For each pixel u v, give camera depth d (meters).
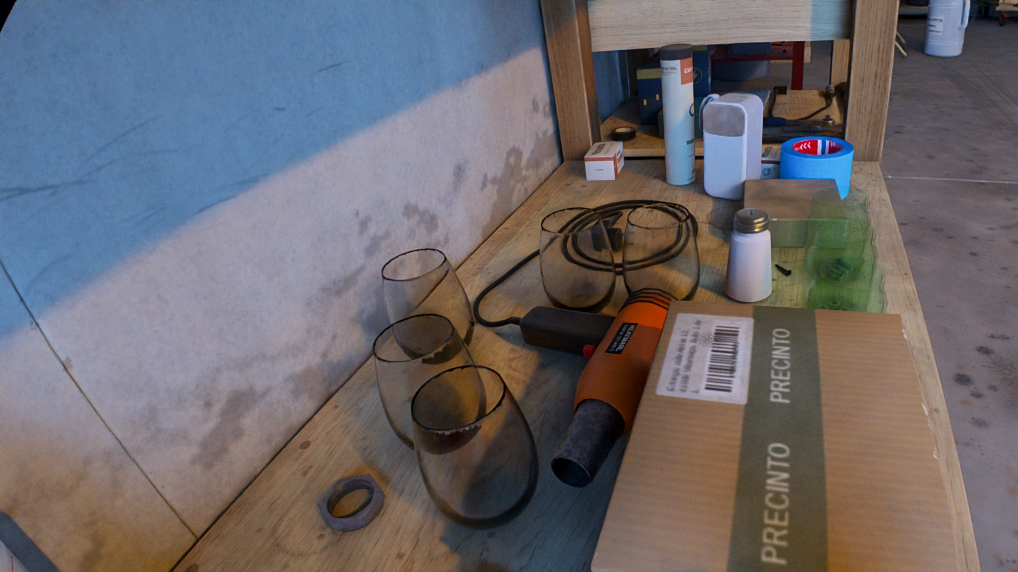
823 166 0.848
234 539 0.462
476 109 0.900
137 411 0.429
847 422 0.331
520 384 0.597
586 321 0.596
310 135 0.587
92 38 0.363
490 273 0.816
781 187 0.841
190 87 0.450
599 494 0.465
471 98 0.883
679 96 0.927
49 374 0.360
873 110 0.959
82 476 0.384
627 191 1.018
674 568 0.267
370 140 0.677
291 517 0.478
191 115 0.454
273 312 0.562
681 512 0.293
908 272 0.686
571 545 0.428
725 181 0.915
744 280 0.654
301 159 0.579
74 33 0.348
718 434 0.337
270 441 0.567
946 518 0.267
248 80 0.505
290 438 0.593
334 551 0.444
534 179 1.128
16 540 0.327
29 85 0.323
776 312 0.433
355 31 0.631
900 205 1.192
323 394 0.637
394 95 0.710
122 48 0.388
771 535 0.275
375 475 0.511
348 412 0.591
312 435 0.567
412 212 0.768
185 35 0.438
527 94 1.068
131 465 0.425
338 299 0.649
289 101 0.555
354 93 0.642
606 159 1.056
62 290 0.366
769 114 1.312
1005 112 1.673
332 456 0.538
